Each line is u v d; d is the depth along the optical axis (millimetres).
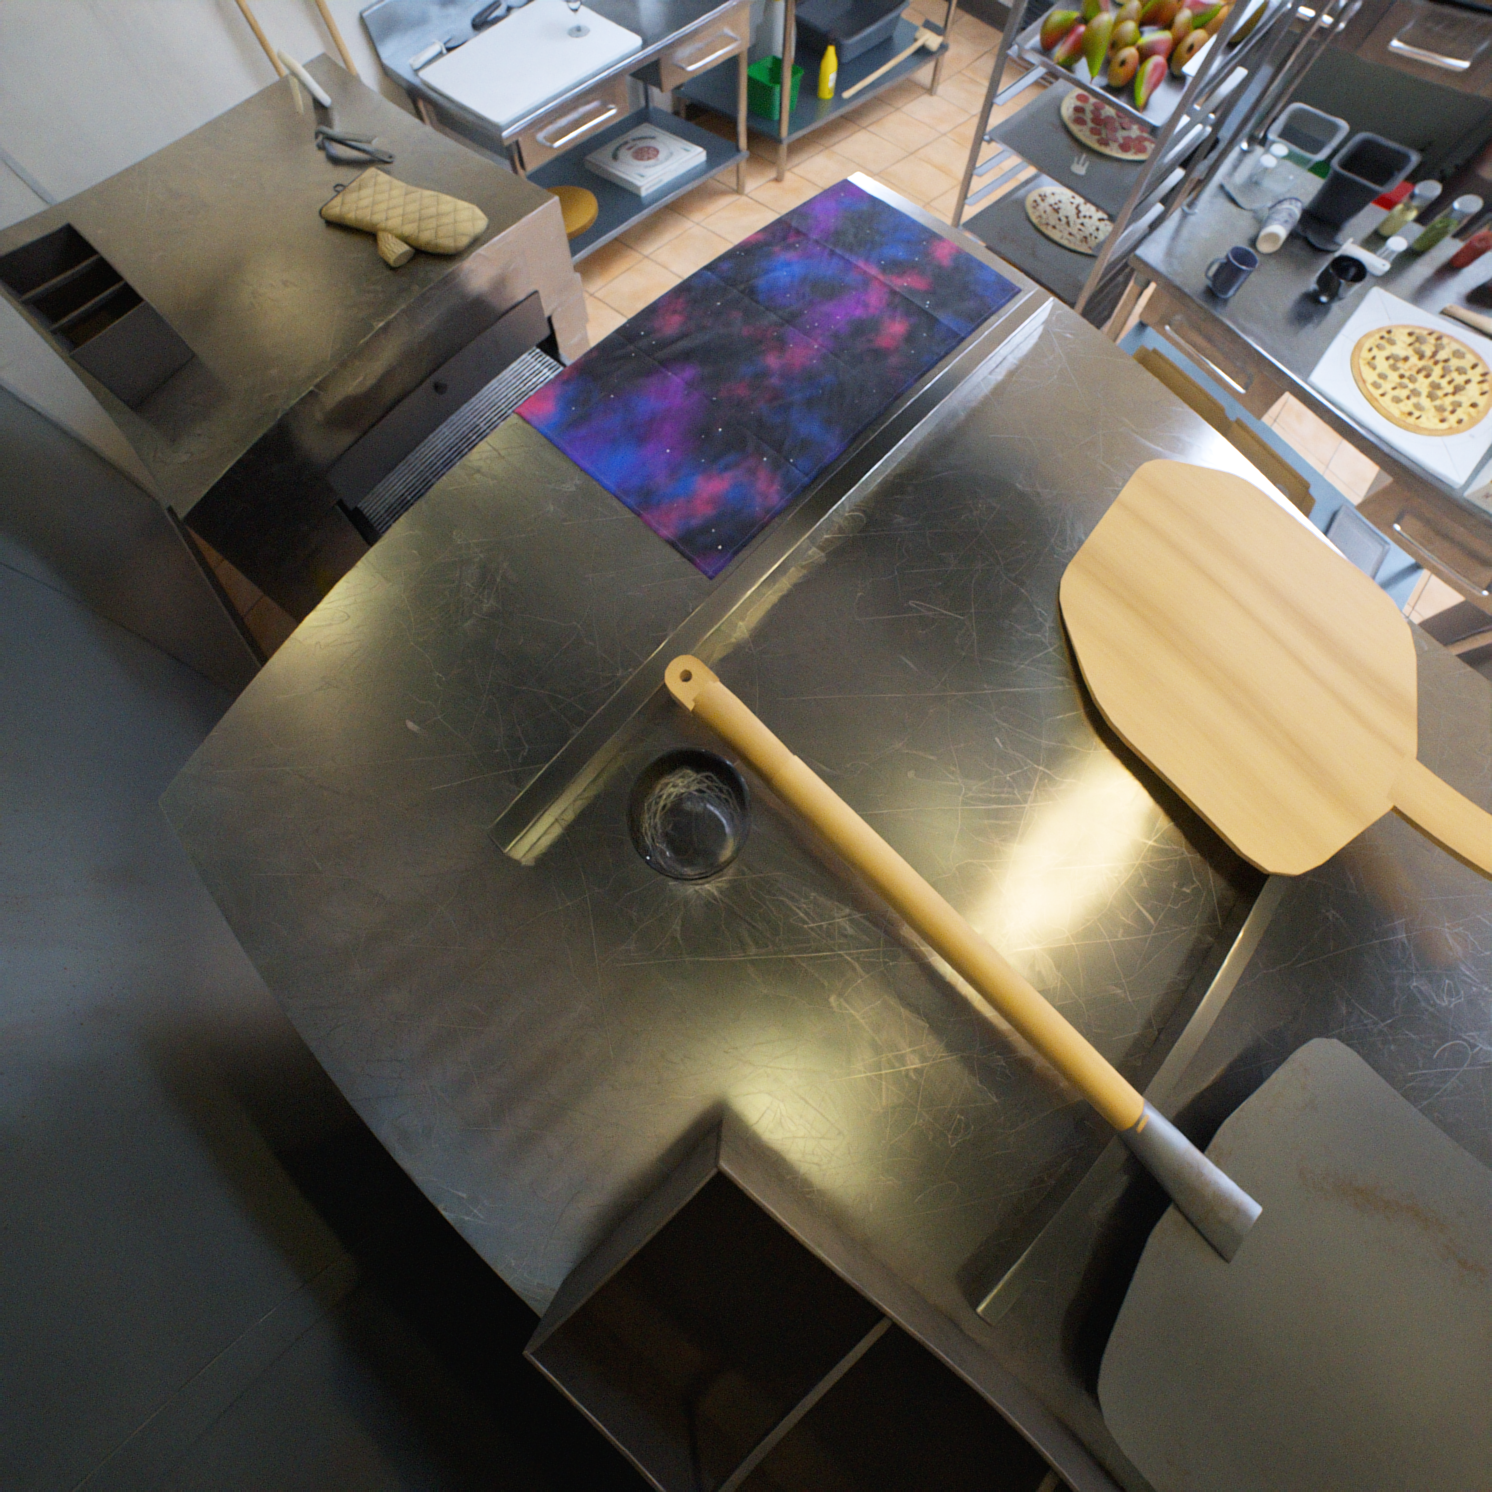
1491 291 1552
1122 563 614
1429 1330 430
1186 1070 512
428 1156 502
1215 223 1627
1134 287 1694
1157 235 1605
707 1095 517
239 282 1141
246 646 2144
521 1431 582
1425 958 528
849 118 2998
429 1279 675
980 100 3074
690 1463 380
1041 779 573
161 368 1062
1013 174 1956
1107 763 576
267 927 543
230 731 585
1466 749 578
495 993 534
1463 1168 455
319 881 553
